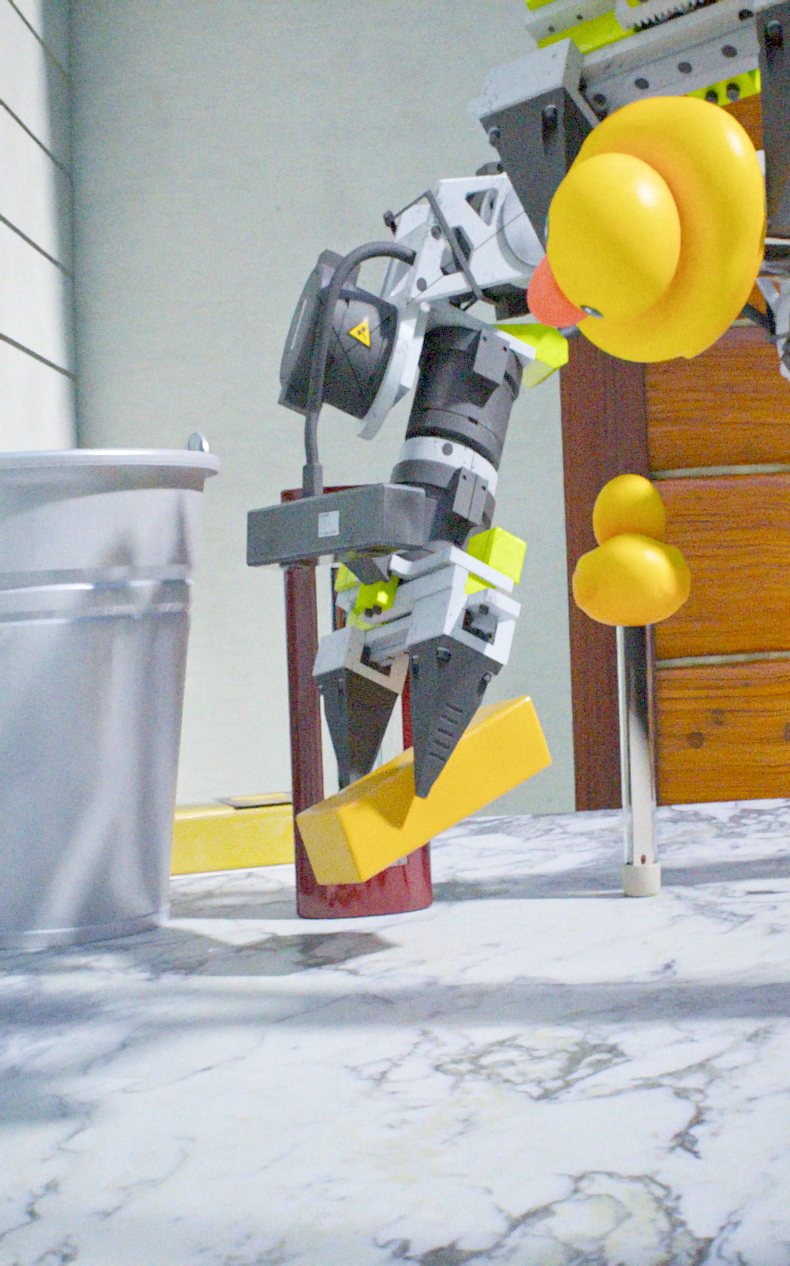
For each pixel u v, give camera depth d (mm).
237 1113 722
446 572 971
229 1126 704
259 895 1274
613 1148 647
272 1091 754
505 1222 576
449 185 1030
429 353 1062
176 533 1143
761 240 631
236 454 2540
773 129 631
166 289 2542
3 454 1060
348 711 1059
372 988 948
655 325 641
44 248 2349
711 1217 565
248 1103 737
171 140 2540
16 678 1087
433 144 2529
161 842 1165
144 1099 749
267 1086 762
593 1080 741
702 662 2536
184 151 2540
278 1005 919
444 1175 629
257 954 1058
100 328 2545
